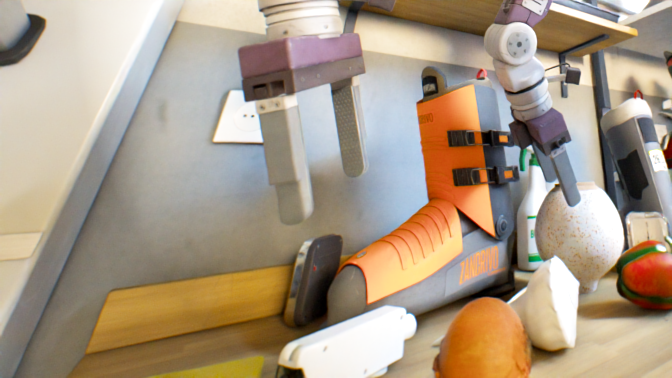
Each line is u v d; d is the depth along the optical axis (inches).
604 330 16.45
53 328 16.84
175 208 20.56
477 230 21.39
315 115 26.44
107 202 19.17
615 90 48.70
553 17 34.65
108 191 19.33
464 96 23.24
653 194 28.36
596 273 21.31
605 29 38.08
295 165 11.56
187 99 22.58
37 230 14.35
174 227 20.27
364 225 25.73
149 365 15.11
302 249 19.61
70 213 15.97
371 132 28.31
